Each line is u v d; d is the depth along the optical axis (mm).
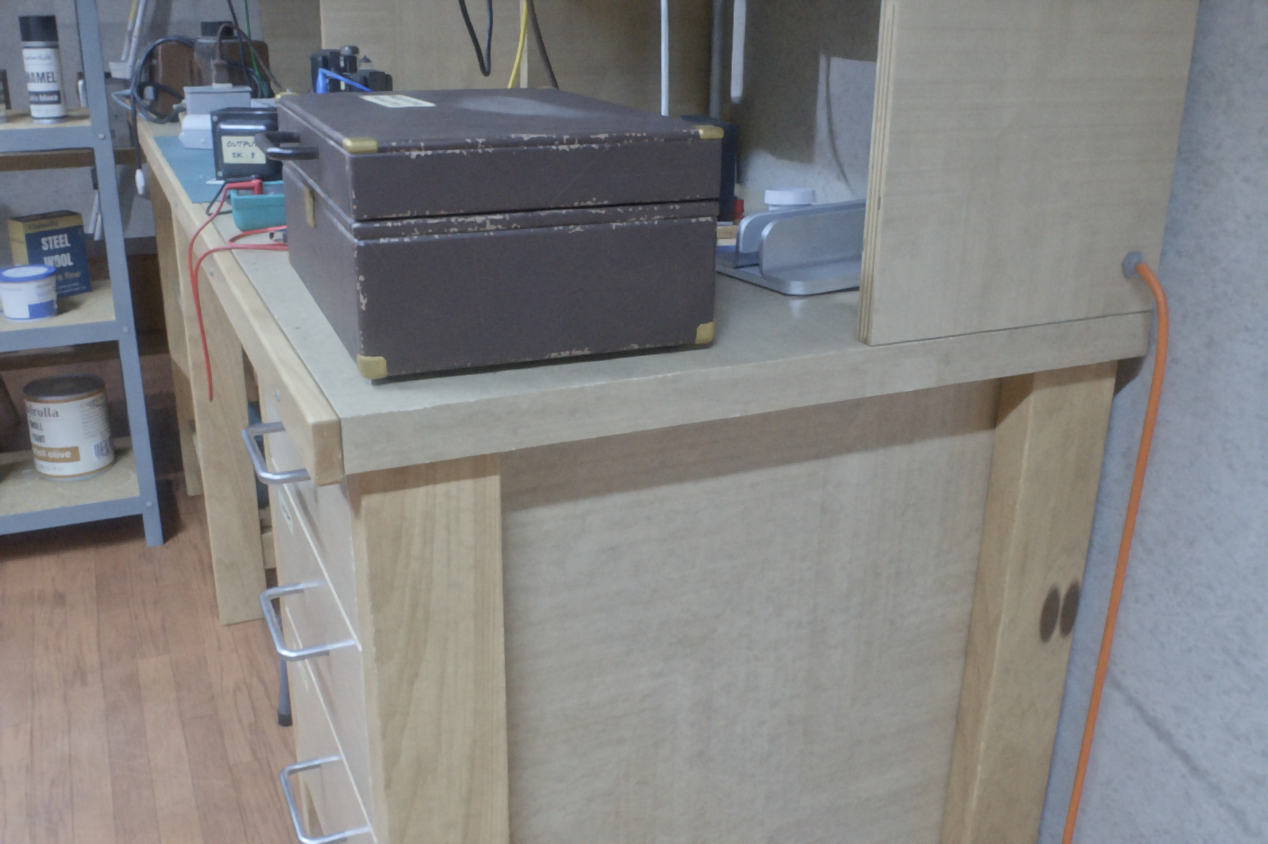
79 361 2775
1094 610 1044
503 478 791
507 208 709
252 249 1071
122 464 2615
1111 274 888
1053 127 819
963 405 943
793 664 956
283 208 1154
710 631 908
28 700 1956
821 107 1326
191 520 2629
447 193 692
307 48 2578
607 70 1387
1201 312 900
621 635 874
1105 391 952
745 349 804
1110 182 858
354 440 677
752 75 1450
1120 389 985
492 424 710
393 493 719
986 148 801
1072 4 793
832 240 991
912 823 1084
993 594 993
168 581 2360
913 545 969
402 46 2001
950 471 960
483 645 781
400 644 755
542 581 830
